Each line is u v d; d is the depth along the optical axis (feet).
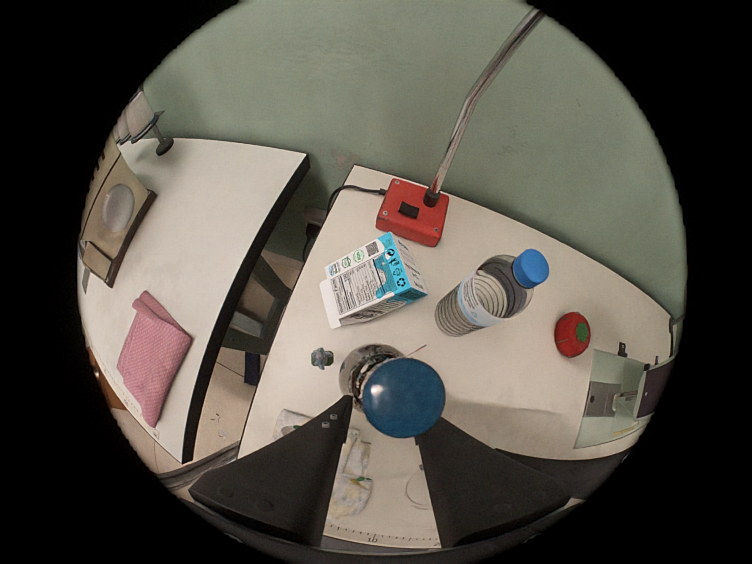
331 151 1.340
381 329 1.013
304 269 1.071
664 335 1.145
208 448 2.502
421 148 1.151
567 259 1.242
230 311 1.045
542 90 0.644
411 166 1.286
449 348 1.008
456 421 0.898
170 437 0.695
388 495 0.756
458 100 0.845
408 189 1.147
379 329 1.012
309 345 0.961
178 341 0.825
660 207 0.685
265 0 0.446
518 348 1.031
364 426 0.866
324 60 0.802
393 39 0.663
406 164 1.283
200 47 0.643
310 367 0.930
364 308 0.801
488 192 1.265
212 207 1.141
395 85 0.864
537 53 0.510
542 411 0.924
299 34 0.676
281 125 1.218
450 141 0.789
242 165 1.256
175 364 0.799
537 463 0.248
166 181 1.185
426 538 0.657
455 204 1.275
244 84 0.954
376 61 0.773
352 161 1.376
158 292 0.944
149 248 1.017
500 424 0.899
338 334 0.989
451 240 1.192
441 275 1.122
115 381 0.697
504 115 0.826
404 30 0.615
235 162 1.262
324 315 1.010
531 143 0.888
